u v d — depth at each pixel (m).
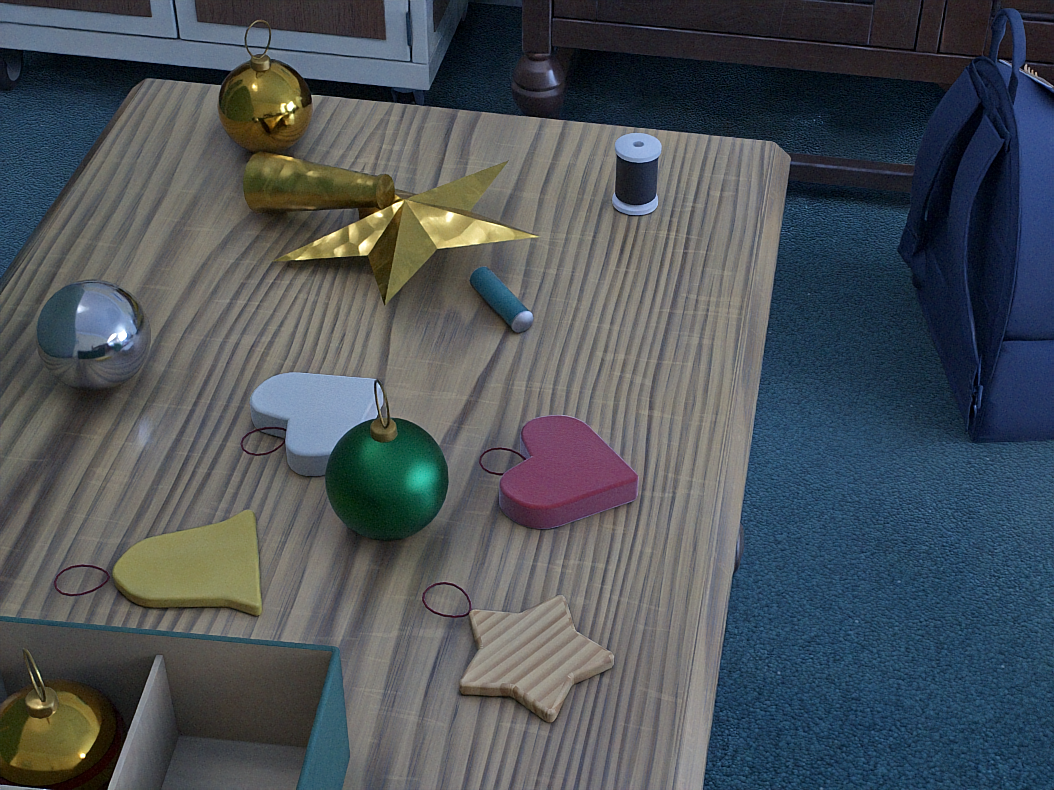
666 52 2.253
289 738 0.770
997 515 1.919
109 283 0.944
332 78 2.401
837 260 2.273
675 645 0.824
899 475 1.967
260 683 0.748
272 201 1.063
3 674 0.765
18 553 0.868
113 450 0.925
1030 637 1.786
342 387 0.939
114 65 2.645
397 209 1.038
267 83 1.100
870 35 2.187
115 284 0.947
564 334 1.000
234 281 1.037
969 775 1.656
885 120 2.530
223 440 0.931
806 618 1.805
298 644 0.731
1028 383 1.936
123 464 0.917
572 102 2.566
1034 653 1.770
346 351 0.988
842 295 2.217
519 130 1.163
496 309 1.004
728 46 2.231
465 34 2.717
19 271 1.044
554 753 0.776
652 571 0.860
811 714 1.711
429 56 2.361
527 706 0.793
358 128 1.164
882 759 1.670
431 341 0.995
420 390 0.962
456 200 1.053
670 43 2.244
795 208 2.362
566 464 0.894
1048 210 1.822
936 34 2.168
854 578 1.848
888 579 1.847
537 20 2.254
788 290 2.225
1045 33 2.142
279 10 2.342
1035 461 1.985
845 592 1.833
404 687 0.804
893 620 1.803
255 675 0.745
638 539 0.876
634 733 0.785
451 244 1.022
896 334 2.158
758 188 1.111
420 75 2.372
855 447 2.002
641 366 0.978
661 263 1.051
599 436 0.911
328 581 0.854
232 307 1.018
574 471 0.890
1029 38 2.150
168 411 0.949
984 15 2.142
